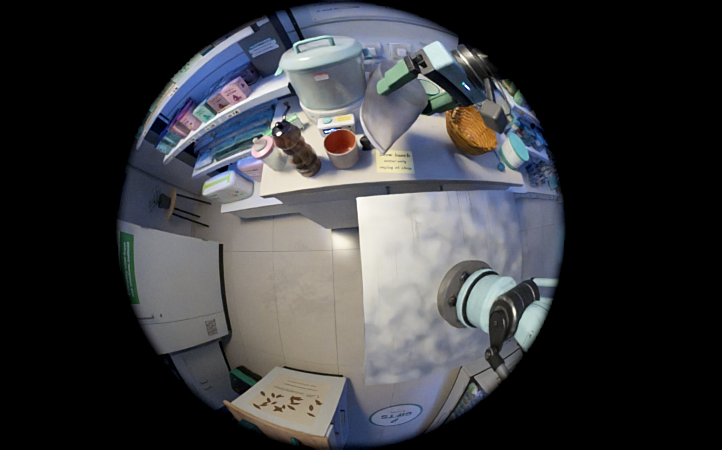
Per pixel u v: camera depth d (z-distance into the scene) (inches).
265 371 49.94
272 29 8.28
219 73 14.89
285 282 54.41
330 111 16.61
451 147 16.86
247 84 16.91
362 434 34.72
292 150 14.26
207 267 49.38
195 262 43.86
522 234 40.70
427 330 13.30
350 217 37.54
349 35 13.16
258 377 47.43
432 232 14.78
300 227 56.35
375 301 14.73
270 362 50.42
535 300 3.78
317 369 47.46
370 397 41.67
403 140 18.00
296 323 51.61
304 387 35.76
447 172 16.57
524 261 38.70
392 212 15.72
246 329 54.19
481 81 3.37
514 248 12.40
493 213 13.66
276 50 12.50
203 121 17.34
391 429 33.30
